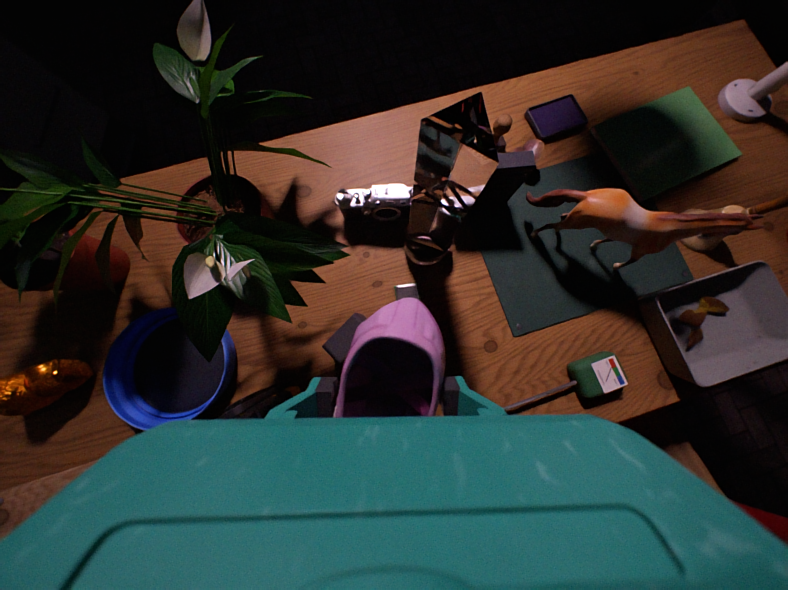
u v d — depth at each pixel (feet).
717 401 4.135
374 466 0.259
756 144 1.517
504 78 5.182
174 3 5.415
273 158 1.469
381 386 0.456
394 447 0.283
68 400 1.234
